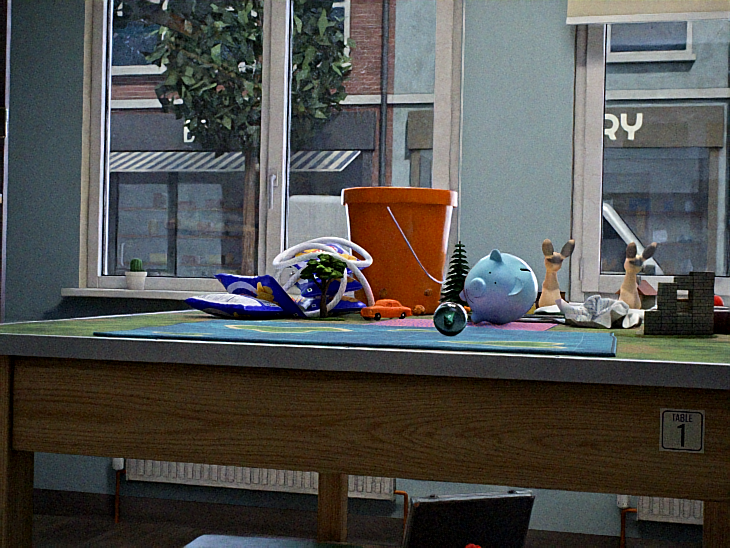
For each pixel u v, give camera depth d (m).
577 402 1.302
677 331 1.748
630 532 3.764
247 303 1.996
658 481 1.277
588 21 3.687
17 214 4.380
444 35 3.967
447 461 1.342
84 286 4.351
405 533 3.202
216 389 1.420
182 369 1.433
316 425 1.385
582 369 1.239
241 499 4.132
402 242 2.371
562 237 3.825
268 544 2.051
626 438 1.287
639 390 1.283
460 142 3.773
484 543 3.294
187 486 4.189
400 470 1.357
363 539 4.003
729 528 2.825
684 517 3.673
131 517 4.244
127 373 1.453
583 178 3.843
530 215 3.853
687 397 1.269
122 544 3.901
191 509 4.180
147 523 4.220
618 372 1.229
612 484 1.291
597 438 1.295
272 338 1.446
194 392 1.428
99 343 1.395
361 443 1.370
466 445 1.336
